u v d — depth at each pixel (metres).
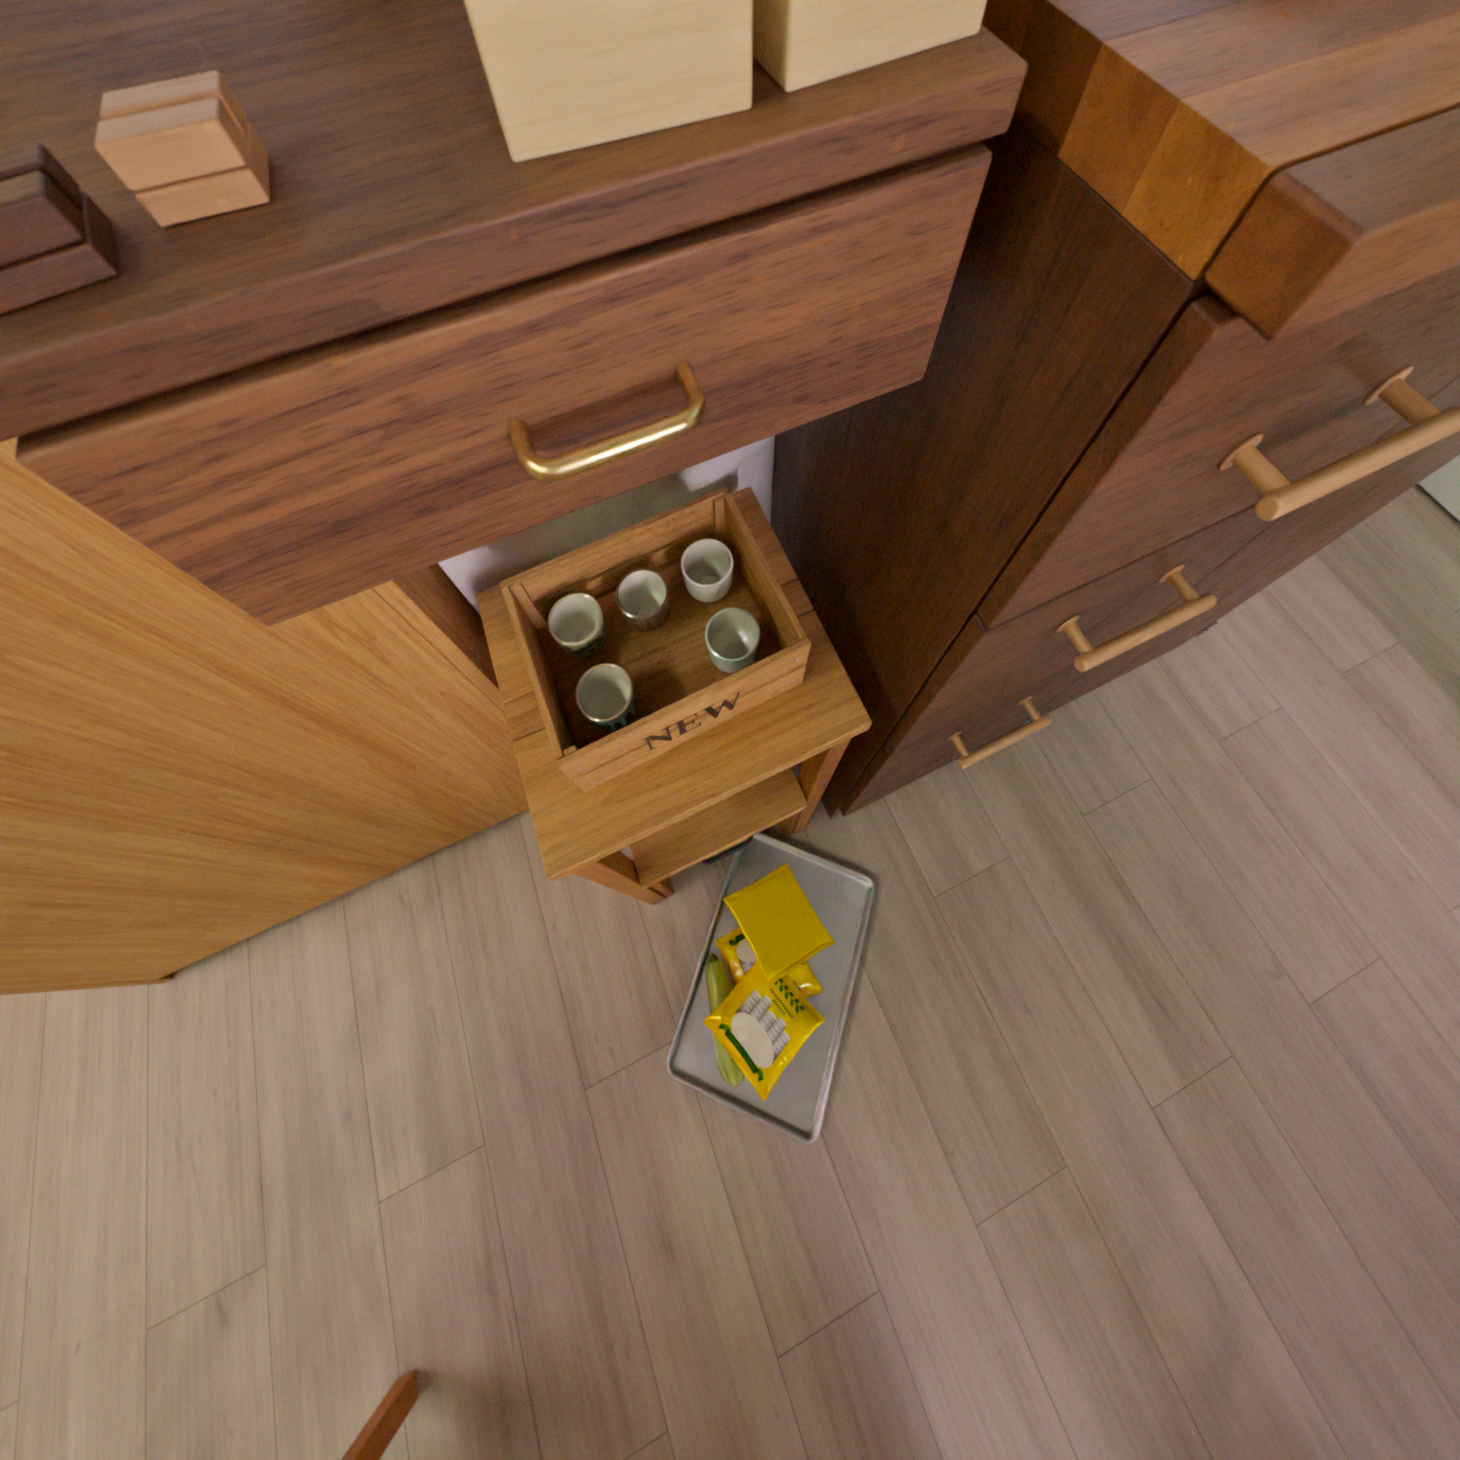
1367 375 0.289
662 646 0.534
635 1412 0.738
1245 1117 0.849
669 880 0.963
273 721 0.532
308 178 0.166
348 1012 0.918
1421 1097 0.856
